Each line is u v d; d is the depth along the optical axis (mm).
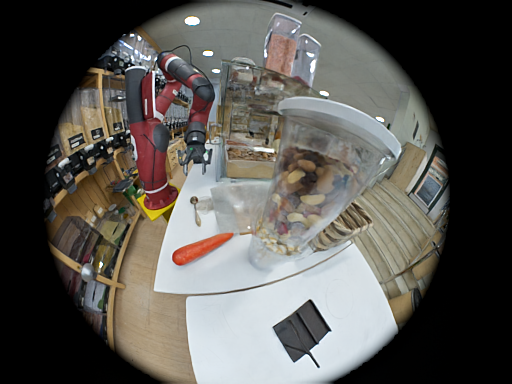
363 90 942
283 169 91
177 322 418
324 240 220
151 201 421
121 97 327
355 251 255
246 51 1100
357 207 261
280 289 180
